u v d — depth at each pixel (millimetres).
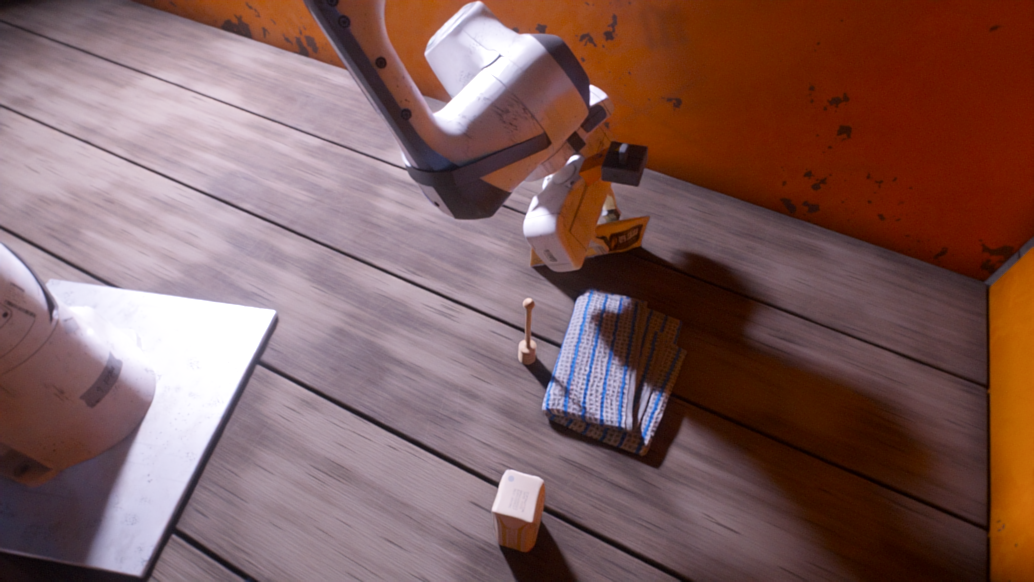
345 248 759
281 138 896
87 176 830
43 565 512
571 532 546
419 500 560
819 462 597
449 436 602
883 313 720
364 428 605
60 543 516
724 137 783
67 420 529
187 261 737
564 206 615
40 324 477
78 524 527
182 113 929
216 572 514
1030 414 573
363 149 885
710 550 540
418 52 919
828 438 613
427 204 815
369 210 804
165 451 572
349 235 773
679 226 803
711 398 639
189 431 586
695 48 711
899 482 586
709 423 620
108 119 914
